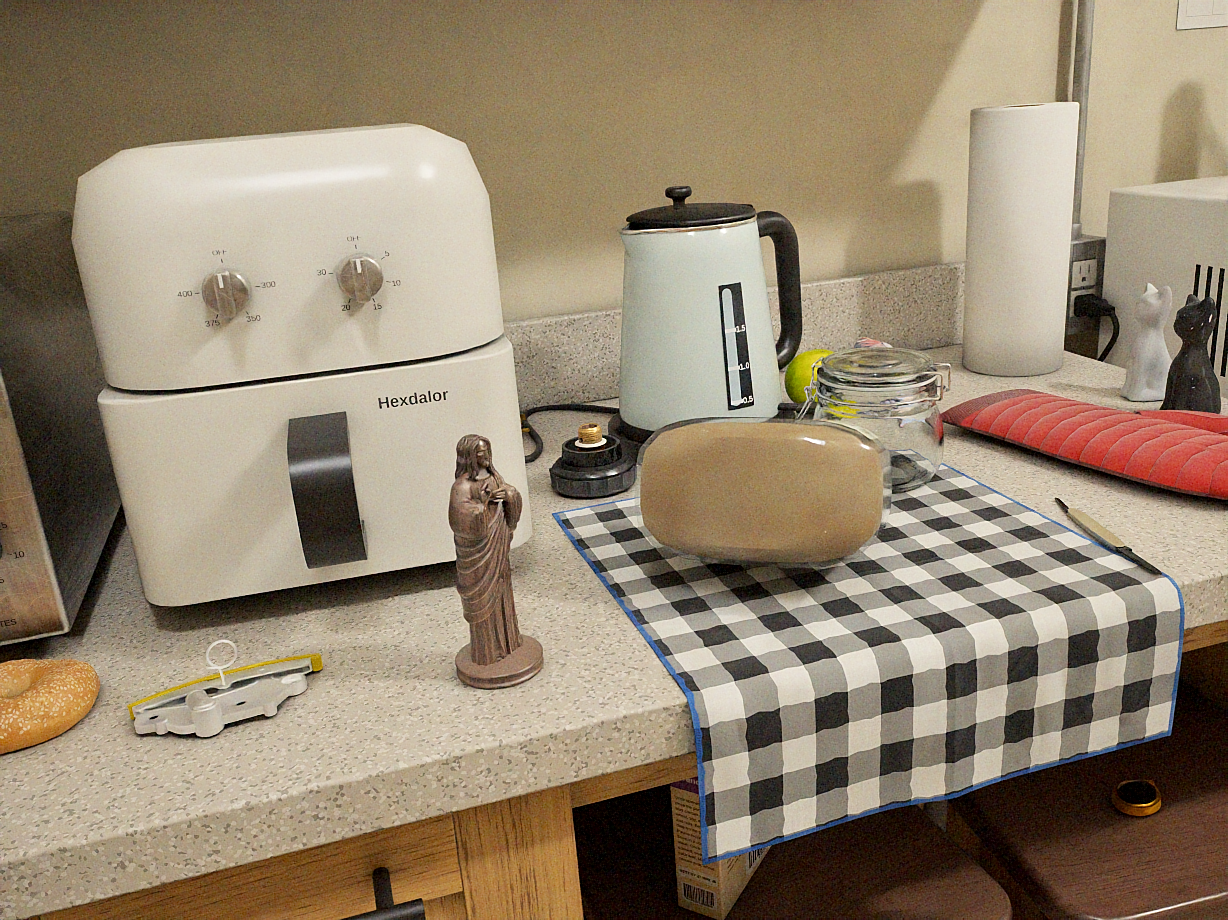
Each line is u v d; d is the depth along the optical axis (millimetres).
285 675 654
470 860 622
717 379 942
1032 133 1076
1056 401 981
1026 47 1243
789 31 1155
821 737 626
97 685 645
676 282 925
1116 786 932
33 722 602
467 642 685
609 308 1182
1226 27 1314
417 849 609
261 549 707
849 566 744
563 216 1143
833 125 1202
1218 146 1363
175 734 607
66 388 798
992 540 768
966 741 659
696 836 816
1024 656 655
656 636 672
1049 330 1147
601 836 938
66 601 698
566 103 1109
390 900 581
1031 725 674
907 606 683
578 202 1143
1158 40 1292
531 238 1140
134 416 663
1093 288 1312
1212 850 865
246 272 652
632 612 705
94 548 800
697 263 919
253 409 678
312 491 633
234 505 694
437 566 801
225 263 648
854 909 834
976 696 652
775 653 639
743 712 606
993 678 653
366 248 665
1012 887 1515
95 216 643
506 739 578
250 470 690
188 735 605
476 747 573
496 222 1124
